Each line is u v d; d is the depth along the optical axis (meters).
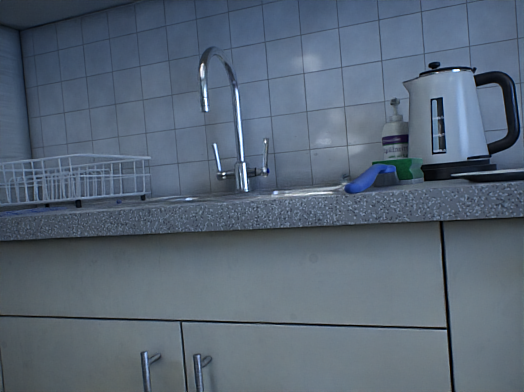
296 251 0.684
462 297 0.610
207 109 1.064
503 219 0.588
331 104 1.226
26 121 1.584
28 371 0.879
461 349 0.614
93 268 0.813
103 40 1.459
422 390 0.634
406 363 0.639
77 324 0.832
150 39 1.401
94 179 1.502
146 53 1.409
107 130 1.474
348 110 1.212
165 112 1.398
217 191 1.355
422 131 0.948
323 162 1.243
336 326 0.672
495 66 1.090
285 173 1.281
